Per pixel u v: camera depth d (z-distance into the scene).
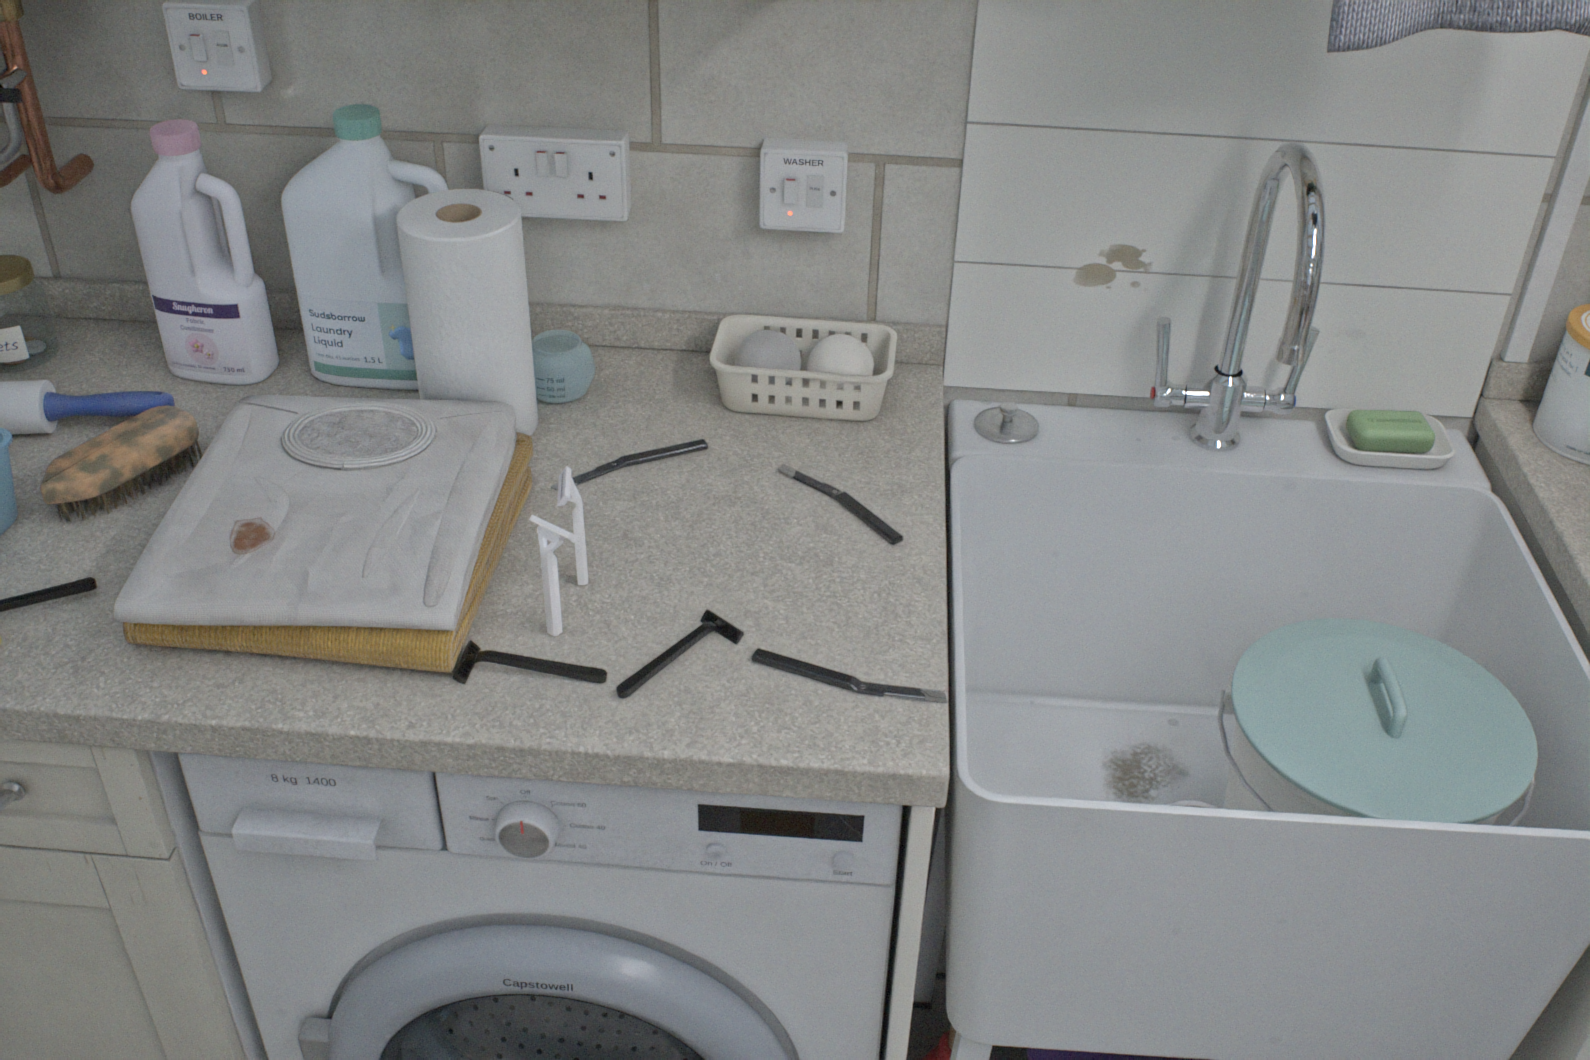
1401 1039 1.325
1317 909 1.219
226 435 1.349
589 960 1.297
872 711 1.184
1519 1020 1.297
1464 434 1.646
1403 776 1.262
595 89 1.490
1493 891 1.191
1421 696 1.342
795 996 1.359
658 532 1.368
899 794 1.145
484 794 1.229
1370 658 1.385
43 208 1.606
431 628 1.173
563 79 1.486
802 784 1.146
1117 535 1.595
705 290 1.610
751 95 1.483
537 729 1.157
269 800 1.252
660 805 1.222
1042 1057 1.768
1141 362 1.616
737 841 1.240
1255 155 1.475
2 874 1.303
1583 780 1.286
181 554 1.215
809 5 1.428
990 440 1.583
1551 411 1.513
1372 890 1.200
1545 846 1.154
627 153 1.513
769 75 1.470
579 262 1.601
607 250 1.591
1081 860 1.200
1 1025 1.450
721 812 1.221
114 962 1.376
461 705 1.177
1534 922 1.212
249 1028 1.468
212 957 1.376
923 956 1.961
